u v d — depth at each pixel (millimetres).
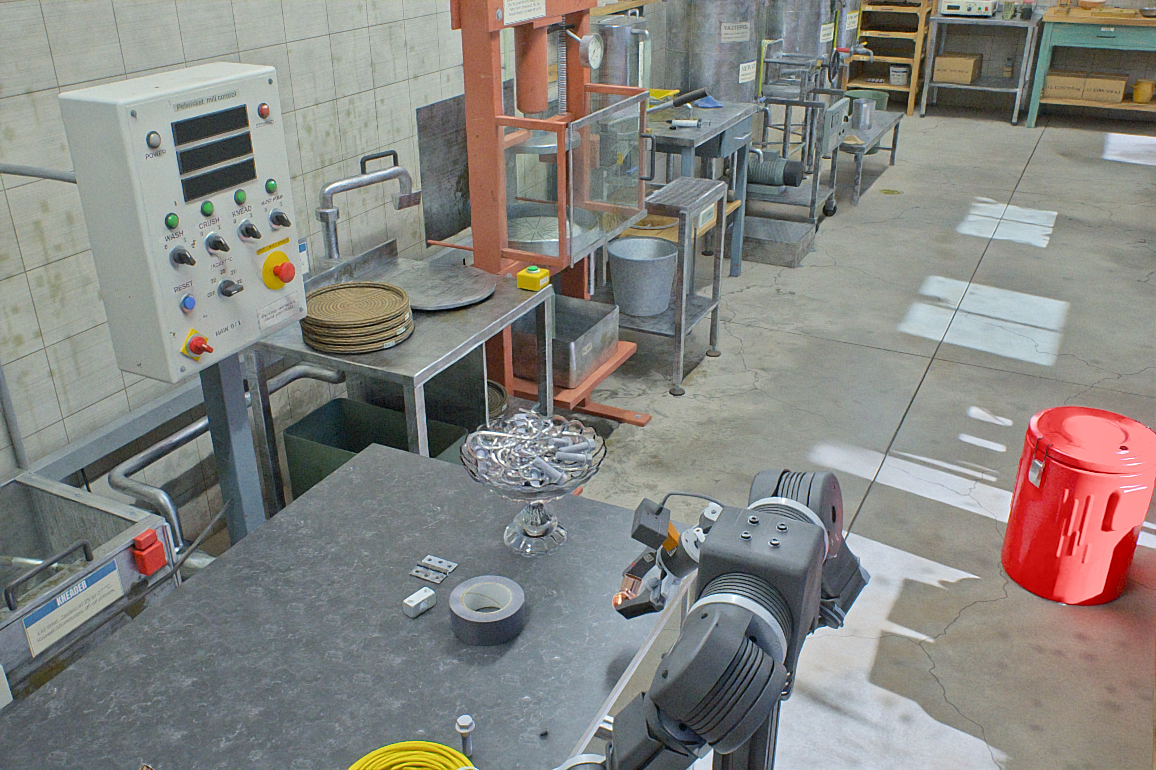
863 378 4241
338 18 3305
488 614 1651
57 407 2655
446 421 2915
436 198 3311
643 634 1679
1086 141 7935
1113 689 2622
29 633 1822
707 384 4200
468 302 2792
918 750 2443
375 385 2986
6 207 2424
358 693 1561
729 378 4249
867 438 3792
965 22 8276
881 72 9342
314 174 3347
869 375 4266
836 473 3572
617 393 4132
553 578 1814
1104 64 8530
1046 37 8052
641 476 3562
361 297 2687
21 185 2447
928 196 6615
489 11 2839
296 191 3288
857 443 3759
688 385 4193
